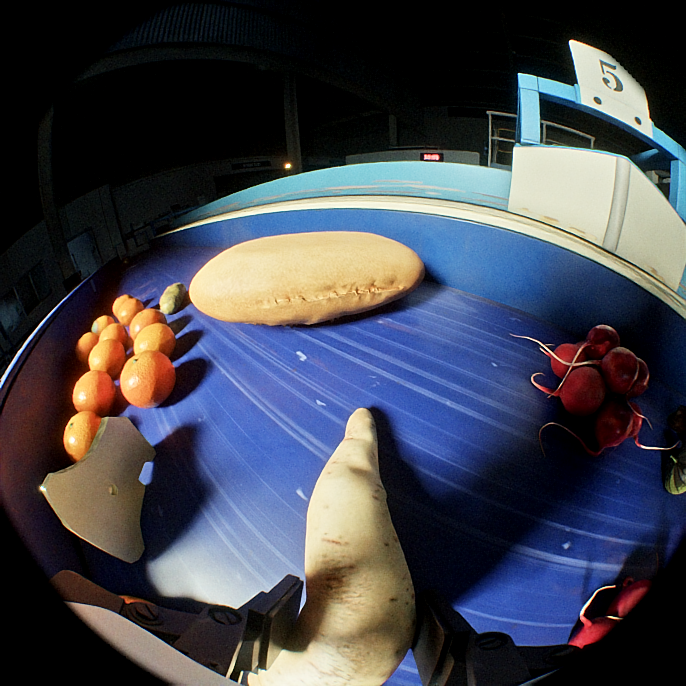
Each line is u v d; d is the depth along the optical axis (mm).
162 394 141
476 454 117
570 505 70
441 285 313
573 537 53
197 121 4320
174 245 1175
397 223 308
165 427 135
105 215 2470
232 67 2103
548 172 212
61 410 105
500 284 262
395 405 154
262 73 2815
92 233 2352
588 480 77
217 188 7517
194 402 157
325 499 76
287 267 164
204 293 163
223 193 2429
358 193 560
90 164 2303
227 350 212
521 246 216
